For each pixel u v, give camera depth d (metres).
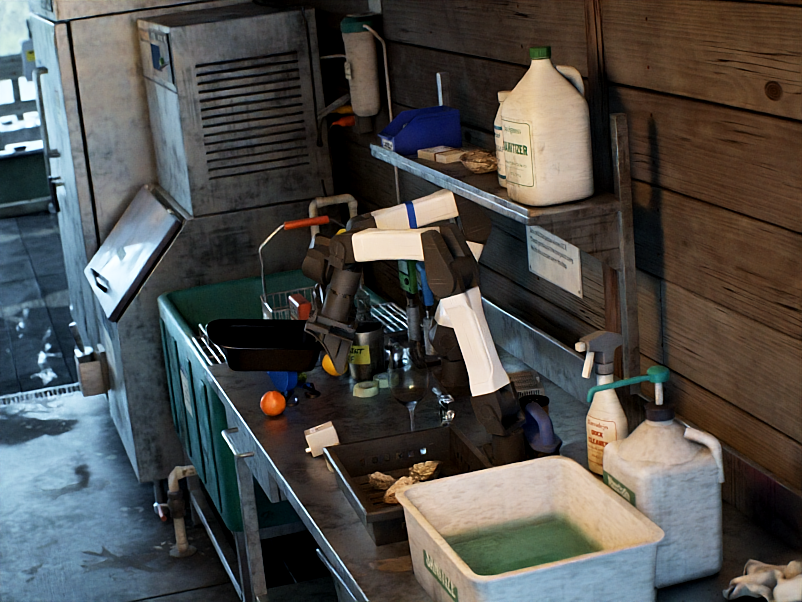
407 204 3.190
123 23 5.477
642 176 2.884
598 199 2.775
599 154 3.027
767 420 2.549
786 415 2.481
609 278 3.094
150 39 5.069
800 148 2.300
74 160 5.559
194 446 4.414
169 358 4.661
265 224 4.883
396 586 2.388
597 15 2.937
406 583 2.394
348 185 5.128
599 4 2.927
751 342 2.563
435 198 3.184
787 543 2.340
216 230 4.851
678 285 2.817
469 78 3.760
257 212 4.867
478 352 2.784
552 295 3.457
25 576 4.706
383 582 2.409
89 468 5.605
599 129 3.006
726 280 2.617
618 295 3.091
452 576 2.165
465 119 3.843
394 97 4.425
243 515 3.757
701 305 2.728
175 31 4.683
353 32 4.404
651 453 2.218
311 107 4.838
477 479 2.411
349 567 2.480
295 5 4.795
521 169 2.770
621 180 2.721
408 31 4.183
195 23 4.695
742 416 2.638
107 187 5.607
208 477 4.220
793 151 2.322
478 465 2.699
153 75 5.191
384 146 3.561
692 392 2.822
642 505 2.205
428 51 4.041
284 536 4.780
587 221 2.737
